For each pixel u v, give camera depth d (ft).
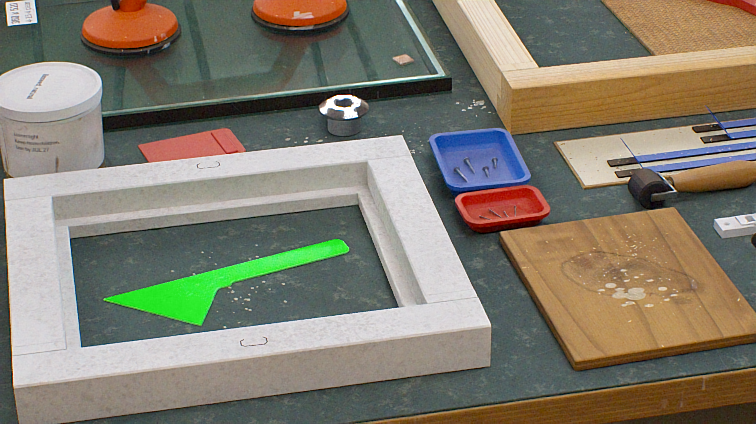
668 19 6.836
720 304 5.060
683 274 5.201
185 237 5.493
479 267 5.321
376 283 5.251
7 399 4.767
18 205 5.394
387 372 4.807
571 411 4.802
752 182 5.700
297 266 5.338
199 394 4.713
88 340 5.008
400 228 5.248
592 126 6.104
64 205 5.470
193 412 4.709
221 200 5.579
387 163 5.597
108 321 5.091
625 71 6.057
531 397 4.755
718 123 6.039
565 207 5.626
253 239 5.478
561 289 5.139
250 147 6.000
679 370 4.849
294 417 4.685
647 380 4.812
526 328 5.036
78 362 4.668
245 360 4.687
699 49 6.598
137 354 4.698
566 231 5.422
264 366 4.710
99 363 4.663
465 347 4.819
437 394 4.767
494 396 4.756
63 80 5.741
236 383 4.720
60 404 4.635
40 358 4.686
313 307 5.143
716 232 5.481
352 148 5.685
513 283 5.242
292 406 4.728
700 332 4.939
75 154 5.672
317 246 5.424
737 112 6.184
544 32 6.782
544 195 5.694
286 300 5.177
